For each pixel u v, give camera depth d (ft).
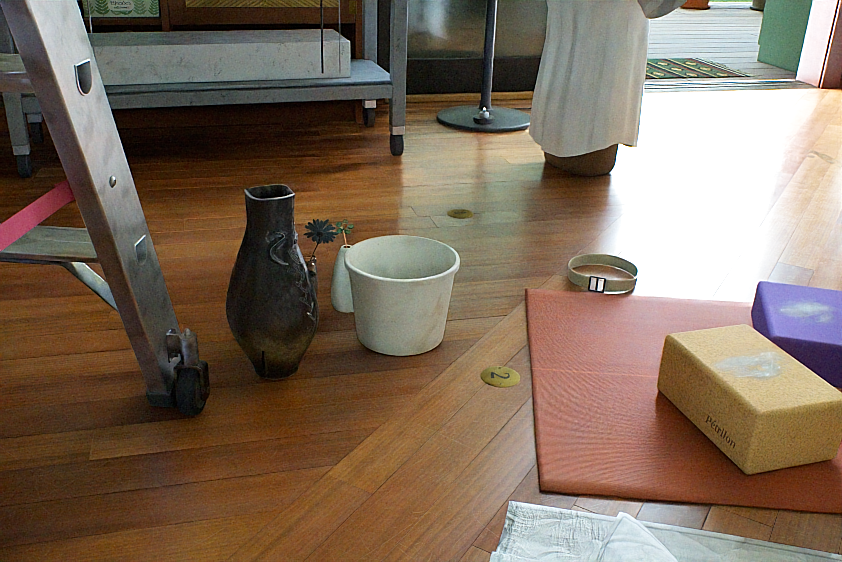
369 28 8.507
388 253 4.876
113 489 3.508
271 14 8.464
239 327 4.078
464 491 3.559
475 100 10.252
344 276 4.929
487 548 3.253
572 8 7.081
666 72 12.219
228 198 6.812
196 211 6.521
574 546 3.265
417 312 4.437
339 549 3.227
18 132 6.930
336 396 4.199
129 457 3.707
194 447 3.785
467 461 3.747
